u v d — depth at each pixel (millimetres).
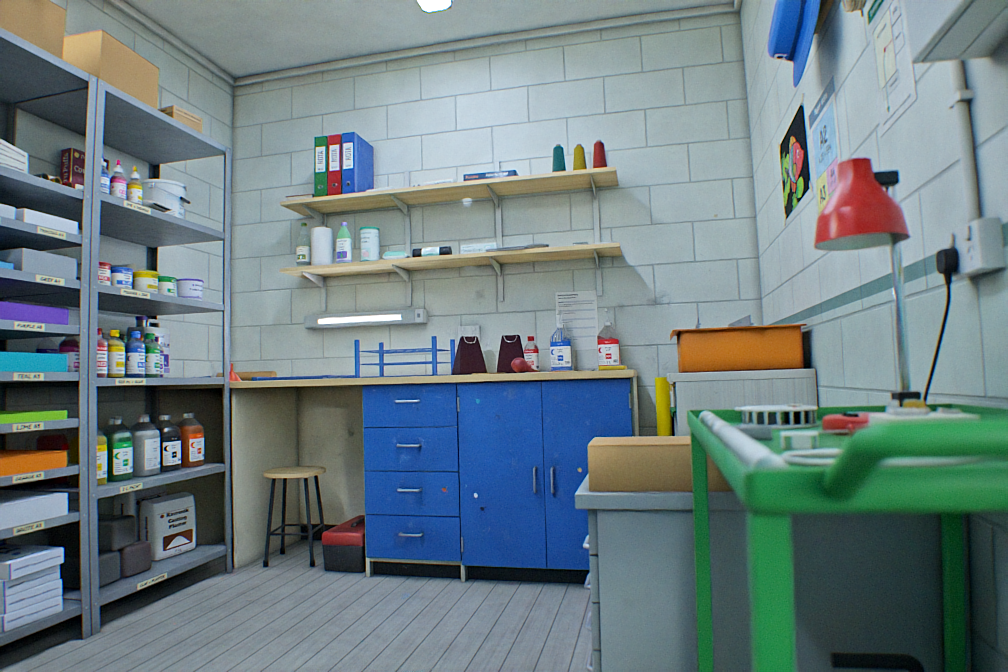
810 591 1110
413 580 2755
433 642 2084
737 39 3155
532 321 3312
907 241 1287
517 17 3256
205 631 2194
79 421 2156
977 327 1015
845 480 379
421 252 3254
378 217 3546
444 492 2743
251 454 3133
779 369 2136
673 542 1170
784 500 420
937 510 399
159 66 3207
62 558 2080
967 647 1045
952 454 330
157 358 2594
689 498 1164
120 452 2433
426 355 3433
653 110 3232
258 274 3700
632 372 2571
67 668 1877
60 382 2238
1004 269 924
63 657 1957
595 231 3252
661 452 1199
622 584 1186
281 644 2082
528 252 3068
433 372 2903
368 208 3531
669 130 3208
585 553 2591
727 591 1143
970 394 1047
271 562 3072
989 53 907
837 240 942
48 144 2561
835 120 1721
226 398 2954
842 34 1609
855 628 1089
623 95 3272
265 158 3737
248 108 3787
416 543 2758
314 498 3522
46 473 2020
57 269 2099
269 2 3032
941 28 842
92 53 2381
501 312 3353
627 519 1192
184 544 2808
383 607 2426
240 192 3763
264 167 3735
